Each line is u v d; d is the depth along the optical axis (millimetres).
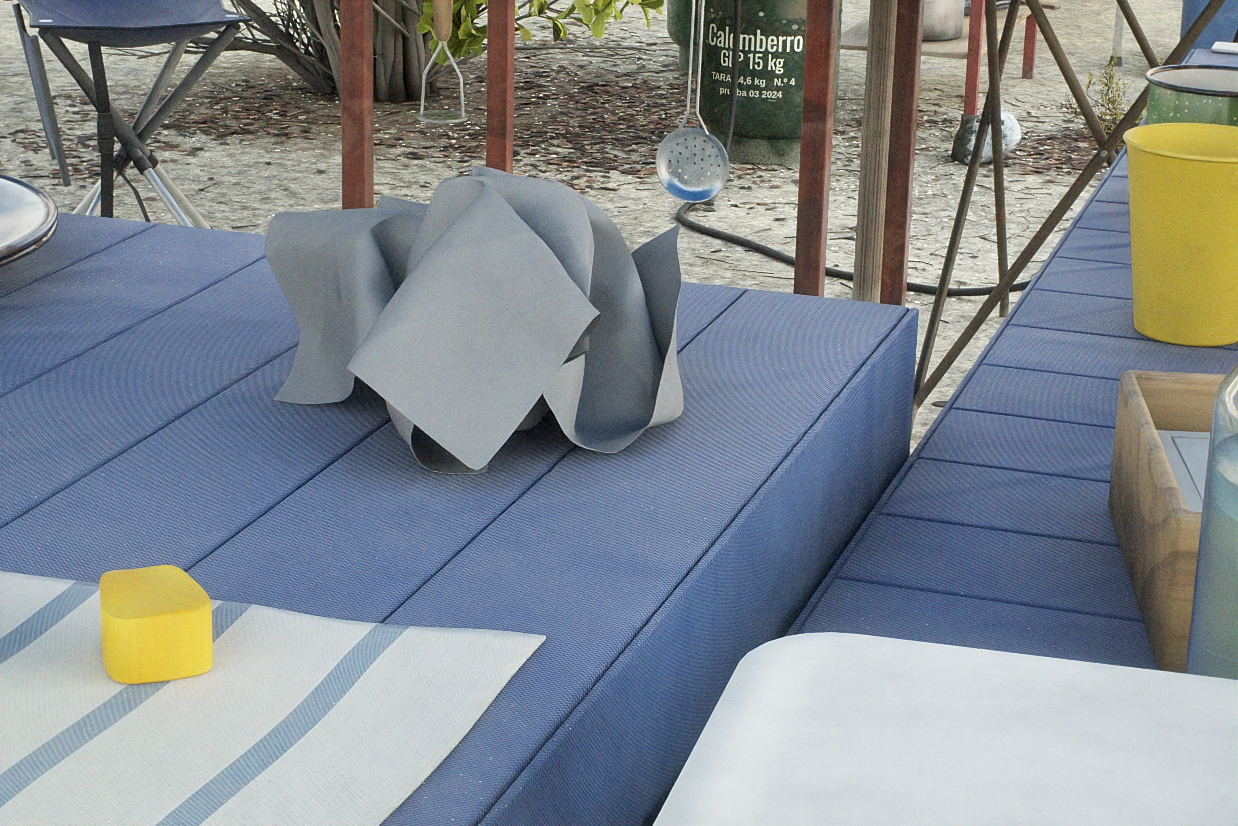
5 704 692
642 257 994
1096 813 597
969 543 997
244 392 962
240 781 651
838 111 6214
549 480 877
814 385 989
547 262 867
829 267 4733
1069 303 1336
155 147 5633
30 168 5415
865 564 973
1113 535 1009
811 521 949
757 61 5514
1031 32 6632
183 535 818
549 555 810
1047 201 5355
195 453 895
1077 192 3663
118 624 699
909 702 654
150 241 1174
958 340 3780
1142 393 1017
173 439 908
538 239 874
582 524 837
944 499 1044
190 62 6622
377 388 865
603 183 5404
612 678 725
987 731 638
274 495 856
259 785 649
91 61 4336
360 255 905
